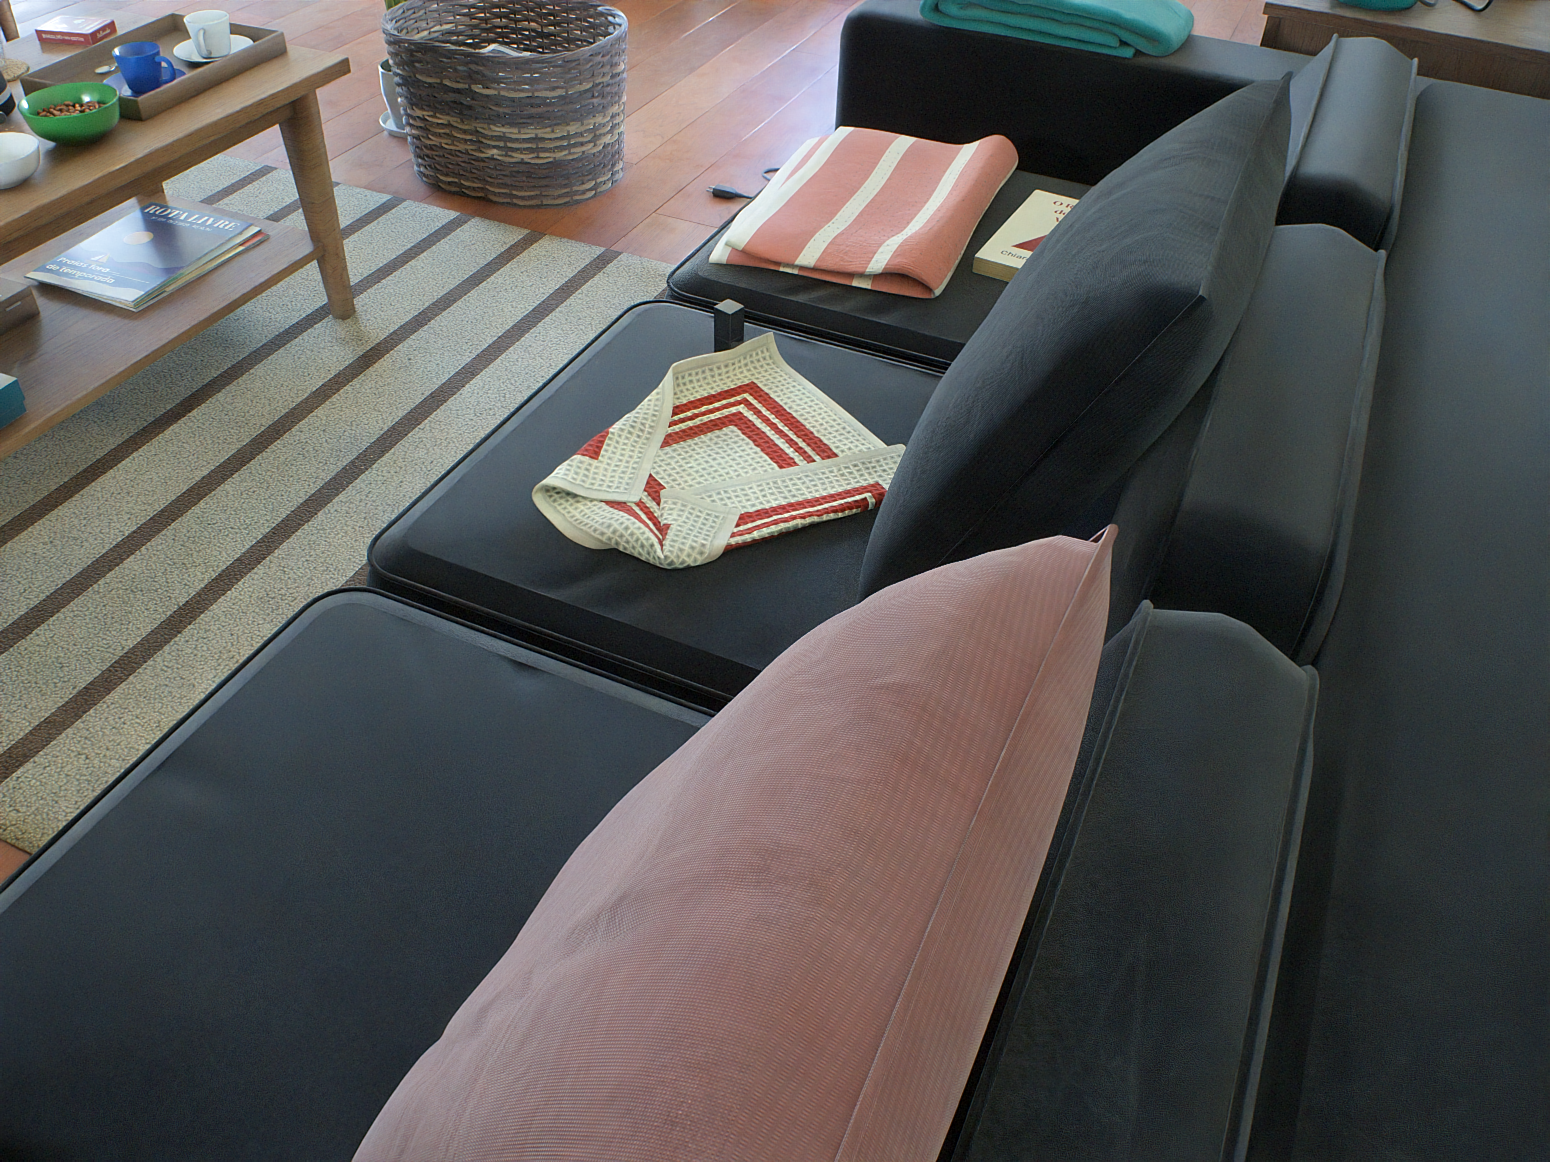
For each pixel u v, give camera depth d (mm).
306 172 1904
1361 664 703
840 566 1054
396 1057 716
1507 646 710
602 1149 368
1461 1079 512
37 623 1522
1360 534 806
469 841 831
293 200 2412
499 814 848
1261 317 925
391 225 2343
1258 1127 515
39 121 1522
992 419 827
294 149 1884
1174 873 541
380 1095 699
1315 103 1246
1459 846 602
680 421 1201
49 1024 724
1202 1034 494
